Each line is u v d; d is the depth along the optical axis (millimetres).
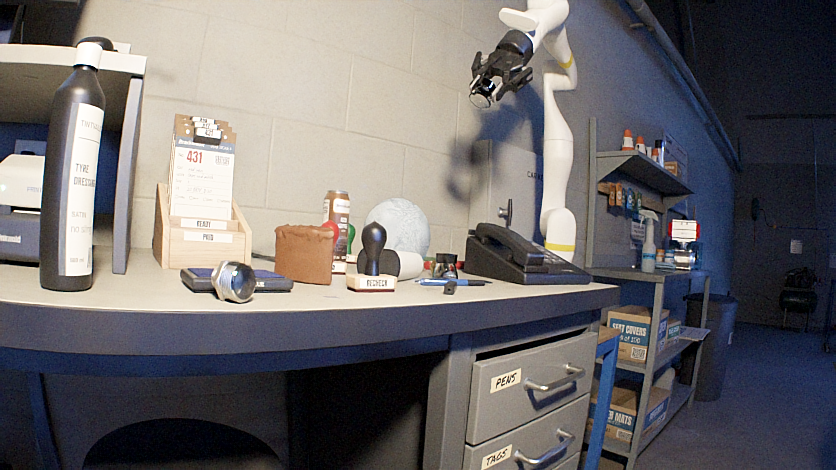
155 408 775
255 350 336
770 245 5100
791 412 1853
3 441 486
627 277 1688
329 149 1051
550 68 1161
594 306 713
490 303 523
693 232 2031
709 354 2412
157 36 750
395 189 1187
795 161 4689
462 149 1349
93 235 689
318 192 1037
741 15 5308
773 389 2357
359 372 774
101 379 694
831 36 3715
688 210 3243
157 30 748
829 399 1803
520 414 602
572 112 1797
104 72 377
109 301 275
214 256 556
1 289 213
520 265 739
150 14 731
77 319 237
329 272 530
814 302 4061
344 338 392
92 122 283
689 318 2621
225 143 639
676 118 2978
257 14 901
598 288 727
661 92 2709
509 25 830
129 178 410
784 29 4586
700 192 3604
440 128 1286
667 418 1911
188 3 787
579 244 1859
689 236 2046
